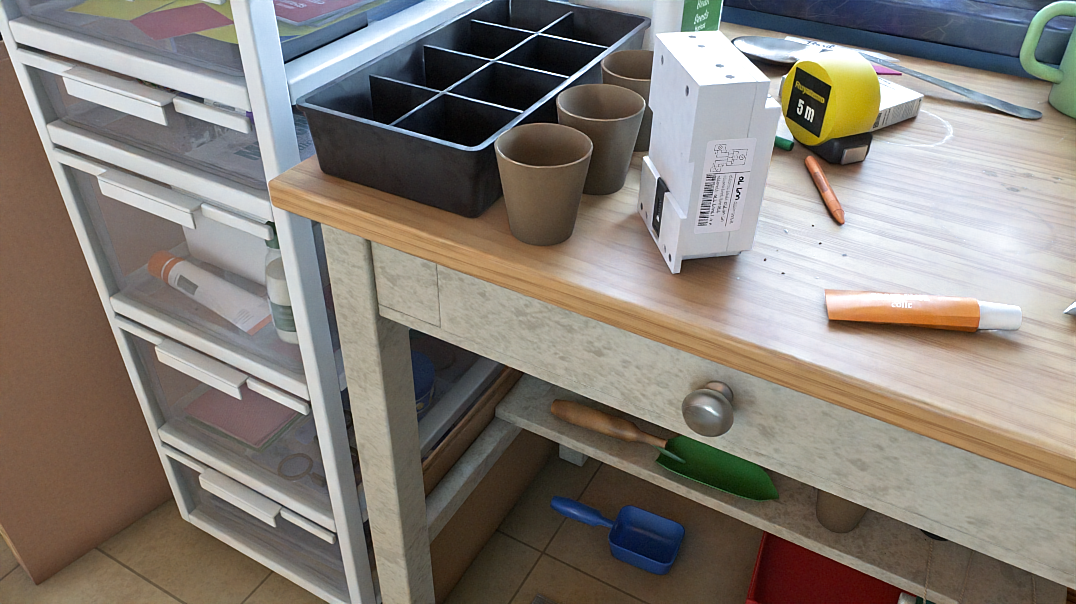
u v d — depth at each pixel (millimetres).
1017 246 532
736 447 536
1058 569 463
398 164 549
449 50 652
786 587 1127
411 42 653
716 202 475
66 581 1119
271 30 601
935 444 456
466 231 536
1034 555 462
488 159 529
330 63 666
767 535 1195
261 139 641
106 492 1139
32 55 730
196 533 1184
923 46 838
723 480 913
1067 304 484
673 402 538
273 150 642
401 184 559
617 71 635
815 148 625
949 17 773
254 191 693
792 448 508
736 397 509
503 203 565
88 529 1141
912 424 424
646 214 544
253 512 978
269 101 620
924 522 492
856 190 587
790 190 586
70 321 998
